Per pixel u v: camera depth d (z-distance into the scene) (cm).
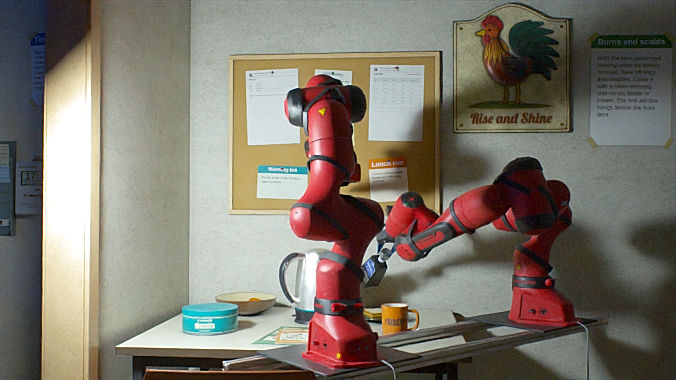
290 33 264.6
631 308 251.1
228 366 155.8
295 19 264.5
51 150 178.5
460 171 257.7
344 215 159.3
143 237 219.3
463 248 257.1
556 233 210.1
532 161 181.4
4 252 273.8
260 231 264.3
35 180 259.9
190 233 266.9
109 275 193.7
